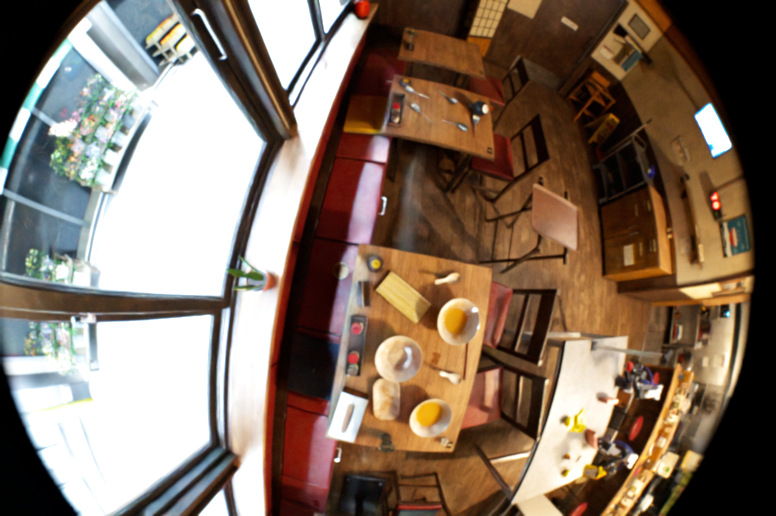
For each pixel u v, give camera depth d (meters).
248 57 0.453
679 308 1.358
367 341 0.996
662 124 0.713
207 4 0.233
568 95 1.971
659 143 0.852
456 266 1.042
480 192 1.838
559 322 1.649
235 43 0.390
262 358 0.775
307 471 1.109
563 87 1.932
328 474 1.107
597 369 0.882
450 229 1.789
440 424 0.885
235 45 0.397
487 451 1.484
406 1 1.585
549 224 0.995
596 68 1.297
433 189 1.842
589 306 1.659
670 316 1.532
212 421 0.674
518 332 1.108
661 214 0.935
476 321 0.942
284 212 0.861
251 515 0.621
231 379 0.759
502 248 1.761
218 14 0.275
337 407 0.885
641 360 1.486
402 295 1.018
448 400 0.944
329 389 1.165
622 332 1.585
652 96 0.707
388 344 0.954
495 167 1.397
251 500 0.646
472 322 0.957
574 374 0.890
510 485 1.374
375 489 1.430
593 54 1.144
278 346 1.135
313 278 1.311
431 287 1.029
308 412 1.190
